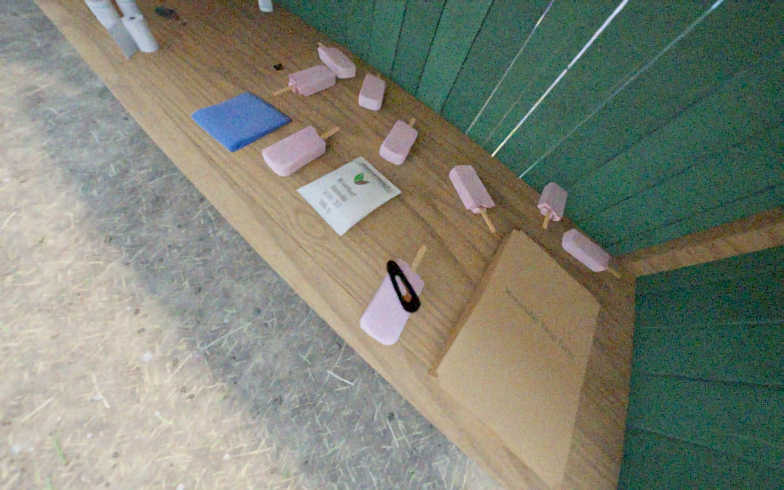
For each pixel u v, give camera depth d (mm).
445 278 327
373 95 447
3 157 605
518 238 359
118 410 459
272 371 579
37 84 751
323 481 506
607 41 290
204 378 533
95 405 449
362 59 595
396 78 570
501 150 520
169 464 444
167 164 753
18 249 522
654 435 262
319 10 568
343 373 620
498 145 516
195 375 530
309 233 303
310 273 280
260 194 310
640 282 437
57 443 402
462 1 371
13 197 568
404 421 605
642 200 391
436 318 297
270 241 285
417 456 576
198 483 446
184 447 466
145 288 579
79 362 472
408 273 290
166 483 430
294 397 567
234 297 632
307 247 294
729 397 223
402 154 387
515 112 444
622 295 416
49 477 376
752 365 221
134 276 583
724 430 209
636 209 407
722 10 198
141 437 451
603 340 354
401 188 383
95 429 432
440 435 611
